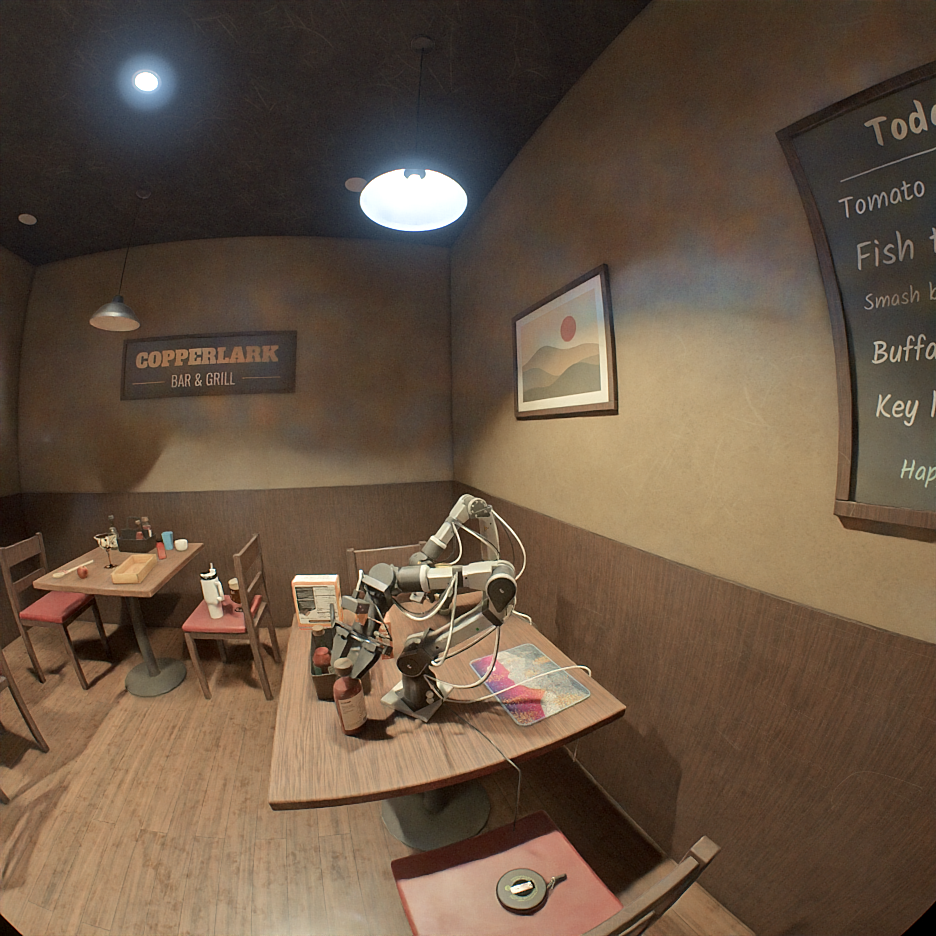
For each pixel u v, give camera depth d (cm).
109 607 171.5
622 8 55.5
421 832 79.1
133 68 50.2
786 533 54.0
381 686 77.9
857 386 38.6
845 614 38.7
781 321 52.9
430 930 27.8
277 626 220.5
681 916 33.5
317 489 229.8
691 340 76.5
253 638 141.6
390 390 246.2
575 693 72.5
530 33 73.6
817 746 34.4
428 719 66.2
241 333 206.1
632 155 81.9
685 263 74.3
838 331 40.2
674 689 75.6
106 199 113.9
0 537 113.5
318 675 69.4
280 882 50.6
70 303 153.5
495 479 194.2
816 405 47.7
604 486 111.8
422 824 82.4
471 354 222.1
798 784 34.2
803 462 50.9
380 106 111.2
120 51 39.9
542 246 137.3
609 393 105.1
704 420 74.9
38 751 50.6
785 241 47.7
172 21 40.1
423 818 85.0
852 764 25.5
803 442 50.9
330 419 232.7
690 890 41.2
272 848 62.9
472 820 84.8
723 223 60.9
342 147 135.3
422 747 57.7
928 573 24.5
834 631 39.4
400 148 141.5
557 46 78.3
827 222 37.2
